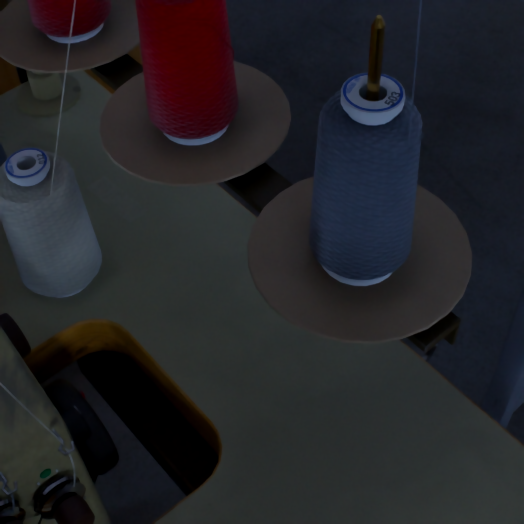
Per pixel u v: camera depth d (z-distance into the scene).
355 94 0.373
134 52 1.171
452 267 0.451
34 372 0.591
